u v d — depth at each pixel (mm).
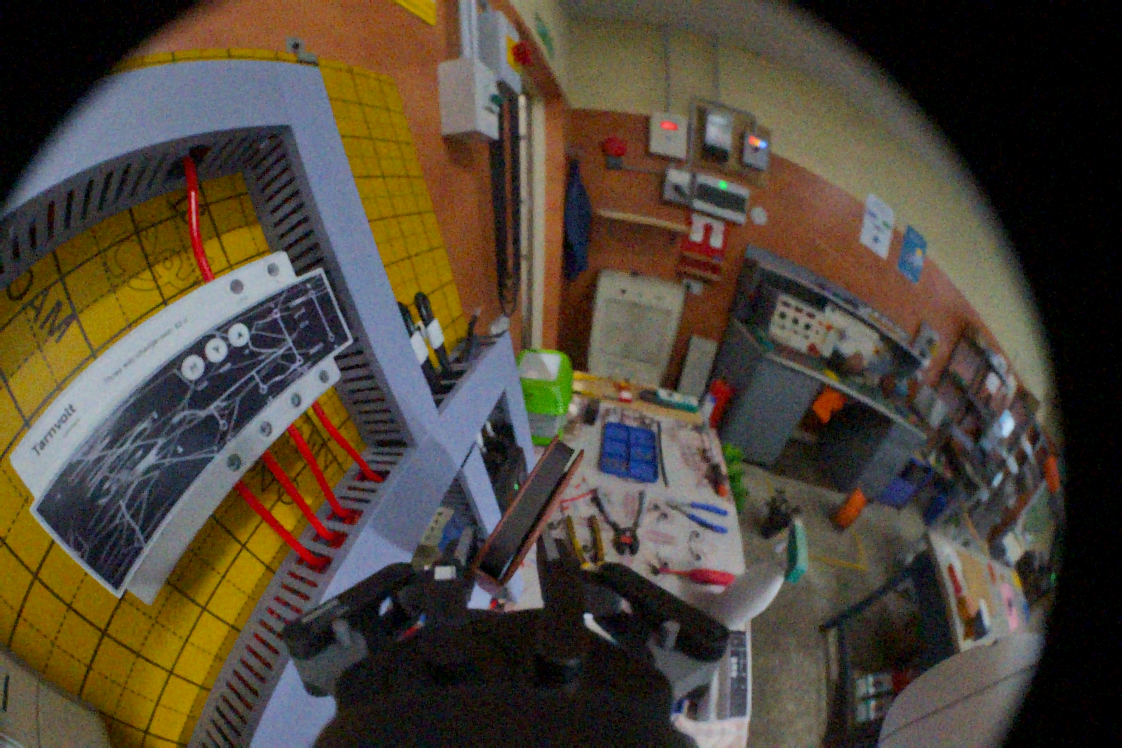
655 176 1203
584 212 1408
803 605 1130
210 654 130
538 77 599
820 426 1873
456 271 507
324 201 119
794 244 1090
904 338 837
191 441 81
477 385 332
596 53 610
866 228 647
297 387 146
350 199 135
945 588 296
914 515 1321
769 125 564
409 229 271
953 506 589
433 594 93
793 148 595
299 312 117
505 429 452
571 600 89
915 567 492
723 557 598
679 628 78
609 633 110
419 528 254
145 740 66
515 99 381
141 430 61
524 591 585
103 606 69
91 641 57
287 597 169
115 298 62
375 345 187
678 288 1536
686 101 708
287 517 197
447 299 363
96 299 51
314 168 103
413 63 161
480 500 363
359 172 185
